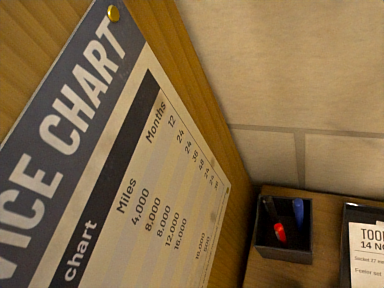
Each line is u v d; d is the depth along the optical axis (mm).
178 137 234
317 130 341
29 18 113
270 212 378
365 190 445
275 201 402
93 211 153
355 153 358
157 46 198
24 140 114
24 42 112
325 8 203
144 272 206
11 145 109
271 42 243
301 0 202
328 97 283
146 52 183
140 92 181
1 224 109
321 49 235
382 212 419
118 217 173
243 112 349
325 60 243
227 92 323
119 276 179
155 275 221
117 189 169
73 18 132
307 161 414
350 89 265
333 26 213
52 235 130
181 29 226
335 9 201
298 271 418
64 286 140
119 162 169
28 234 119
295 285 411
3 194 108
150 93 191
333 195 454
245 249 523
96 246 158
